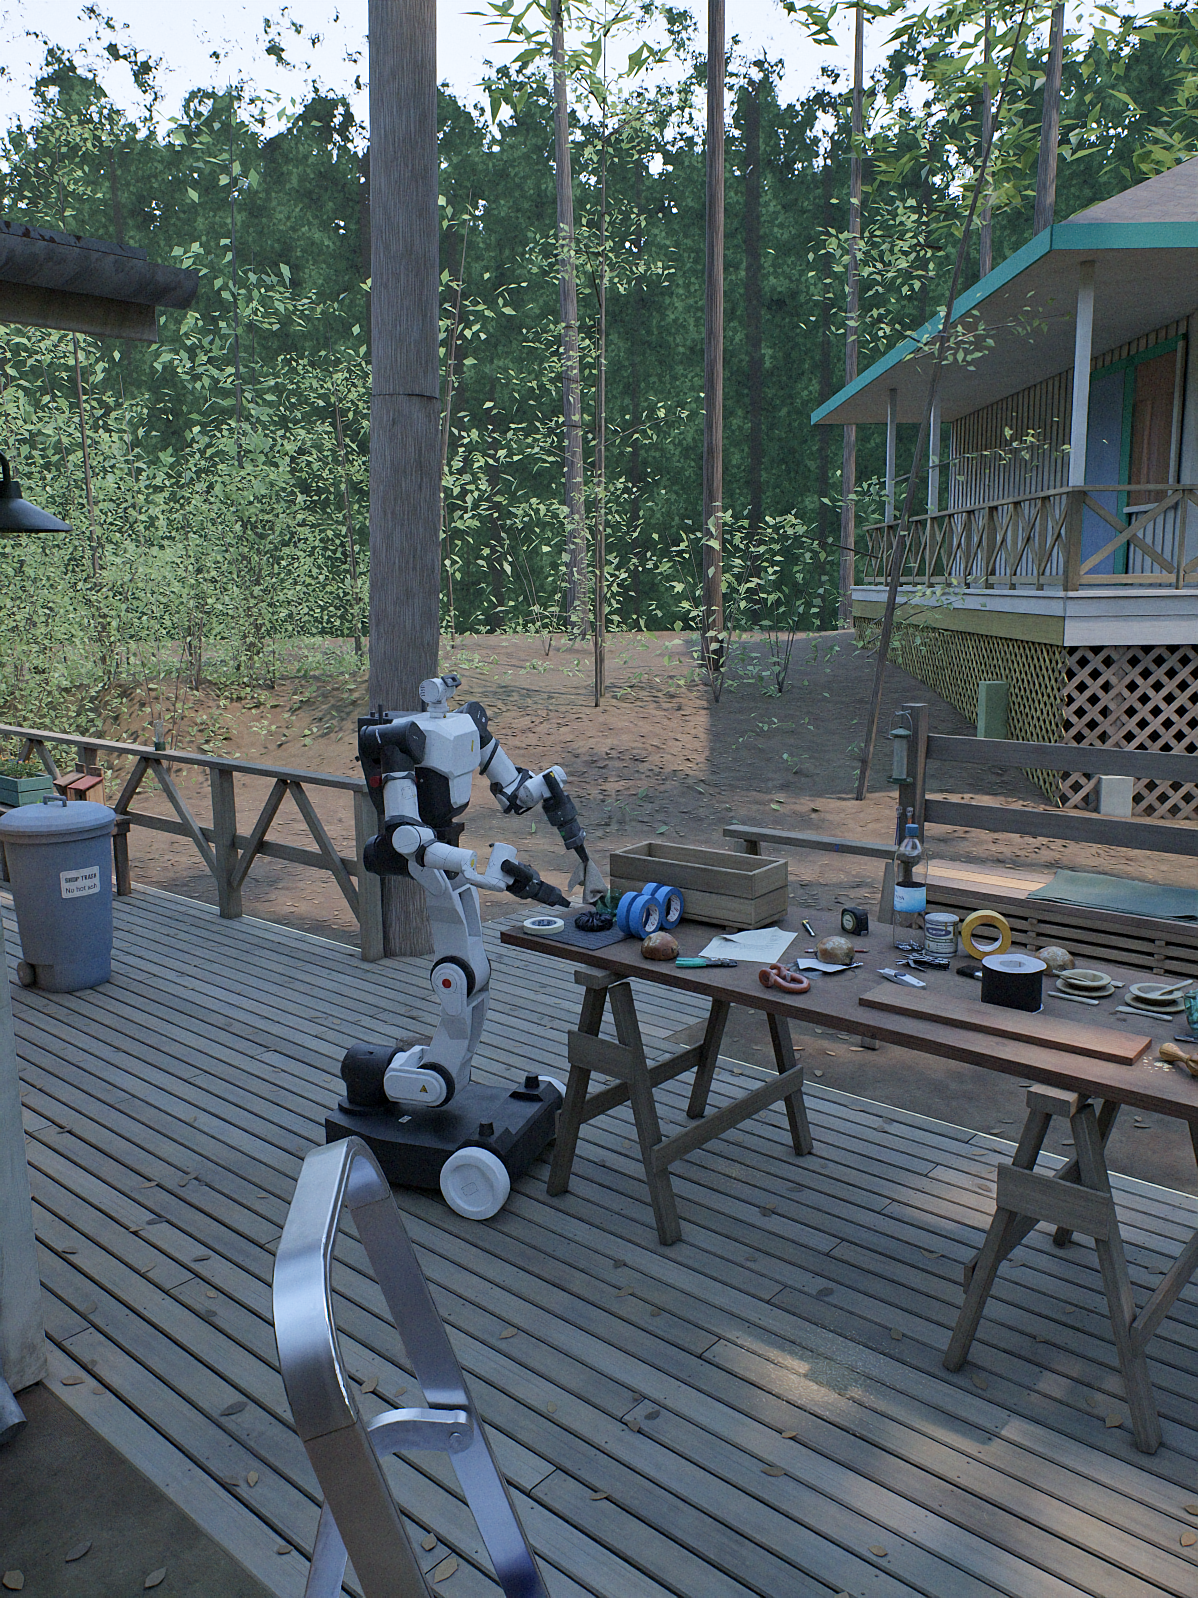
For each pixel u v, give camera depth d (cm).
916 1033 272.6
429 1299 130.2
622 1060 330.7
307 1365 93.4
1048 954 310.4
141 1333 296.6
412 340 540.7
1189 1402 266.4
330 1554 131.8
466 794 359.5
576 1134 355.9
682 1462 250.7
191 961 589.4
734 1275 317.5
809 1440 256.5
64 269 214.3
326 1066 458.8
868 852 476.1
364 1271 321.9
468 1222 345.6
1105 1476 245.0
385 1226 128.0
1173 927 469.9
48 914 537.1
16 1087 265.3
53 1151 393.9
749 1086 435.1
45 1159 387.6
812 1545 228.7
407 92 521.9
